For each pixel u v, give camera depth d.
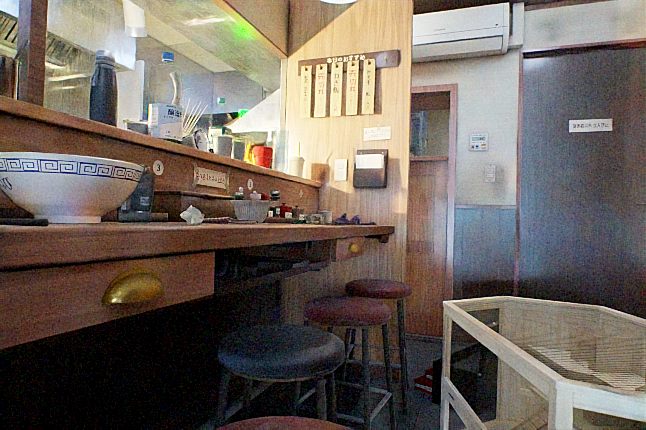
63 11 2.586
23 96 1.056
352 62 2.297
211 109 4.382
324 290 2.382
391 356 2.244
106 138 1.016
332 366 0.945
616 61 2.743
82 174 0.550
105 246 0.493
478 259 2.961
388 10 2.281
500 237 2.914
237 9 1.963
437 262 3.089
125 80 3.202
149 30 3.434
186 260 0.649
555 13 2.815
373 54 2.288
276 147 3.136
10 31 2.921
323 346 0.966
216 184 1.447
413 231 3.162
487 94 2.958
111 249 0.501
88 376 1.246
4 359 1.018
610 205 2.743
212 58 4.011
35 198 0.550
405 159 2.228
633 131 2.704
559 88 2.857
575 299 2.804
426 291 3.122
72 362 1.195
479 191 2.966
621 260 2.716
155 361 1.511
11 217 0.737
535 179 2.901
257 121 2.572
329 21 2.398
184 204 1.116
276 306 2.431
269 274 1.714
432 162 3.113
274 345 0.957
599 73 2.776
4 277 0.396
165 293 0.606
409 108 2.225
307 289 2.418
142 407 1.456
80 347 1.219
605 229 2.750
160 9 1.962
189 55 3.950
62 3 2.578
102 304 0.503
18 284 0.409
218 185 1.460
